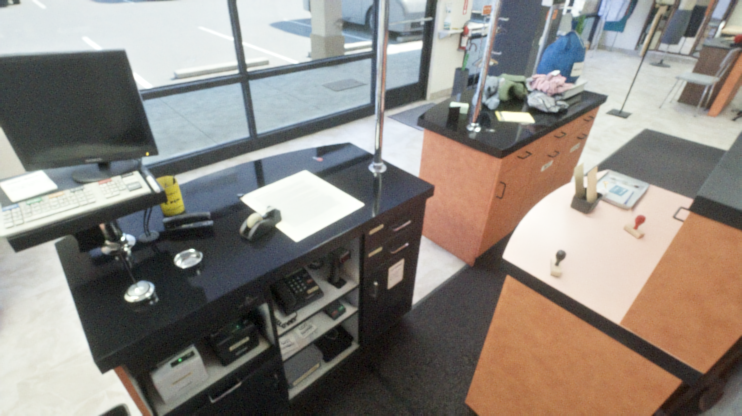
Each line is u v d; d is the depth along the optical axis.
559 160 2.755
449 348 2.003
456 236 2.537
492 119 2.320
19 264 2.429
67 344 1.957
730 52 4.666
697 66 5.351
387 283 1.759
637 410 1.046
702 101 5.450
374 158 1.712
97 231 1.284
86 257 1.200
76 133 1.036
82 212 0.961
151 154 1.140
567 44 2.559
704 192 0.767
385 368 1.896
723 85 5.224
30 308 2.141
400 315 2.019
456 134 2.141
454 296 2.310
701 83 4.971
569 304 1.079
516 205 2.546
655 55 8.166
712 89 5.191
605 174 1.658
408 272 1.858
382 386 1.817
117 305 1.044
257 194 1.535
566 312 1.100
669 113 5.227
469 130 2.163
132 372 1.020
